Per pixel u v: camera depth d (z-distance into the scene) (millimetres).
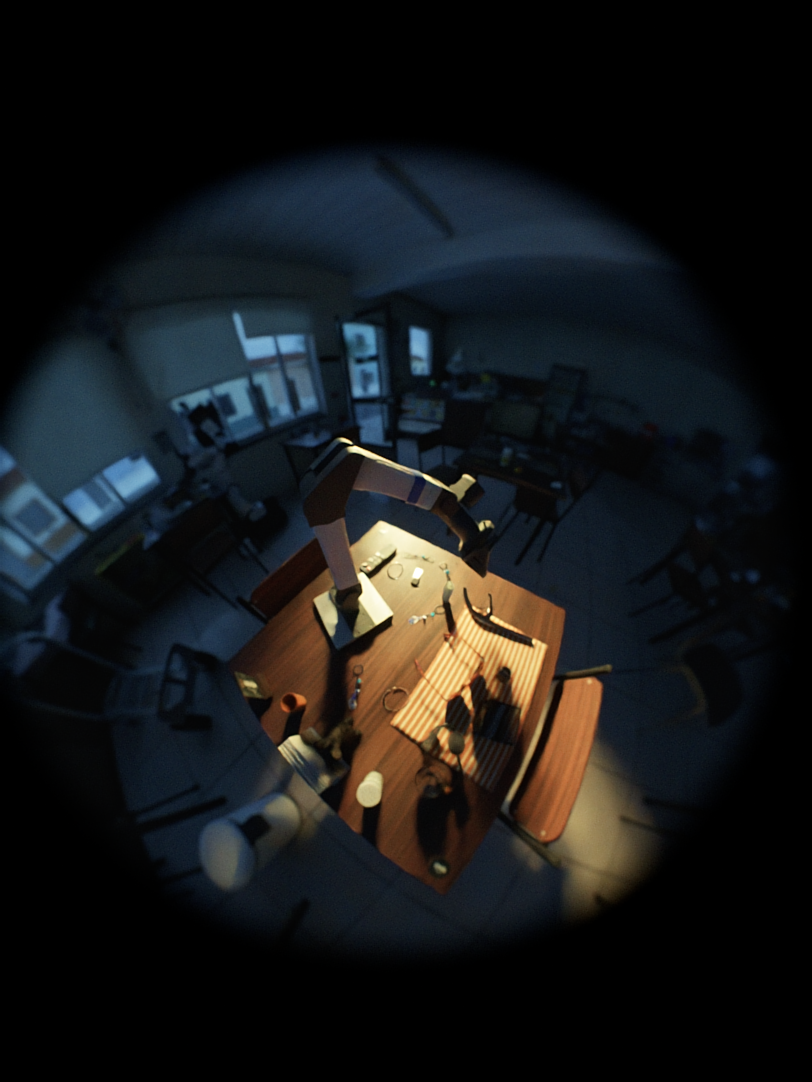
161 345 753
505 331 2795
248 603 562
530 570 1504
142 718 756
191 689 778
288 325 1435
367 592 611
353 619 542
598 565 1453
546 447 1326
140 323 541
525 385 3368
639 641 930
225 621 1353
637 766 457
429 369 3816
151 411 979
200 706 901
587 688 335
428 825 228
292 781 683
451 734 319
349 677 459
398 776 302
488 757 307
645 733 552
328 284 1408
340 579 430
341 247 923
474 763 303
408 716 388
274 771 709
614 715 690
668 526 1743
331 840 492
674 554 904
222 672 1077
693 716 463
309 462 2704
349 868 399
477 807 240
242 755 744
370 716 394
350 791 282
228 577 1674
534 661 434
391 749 342
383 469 293
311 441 1930
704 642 716
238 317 1058
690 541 680
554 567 1498
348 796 274
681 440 1717
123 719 629
